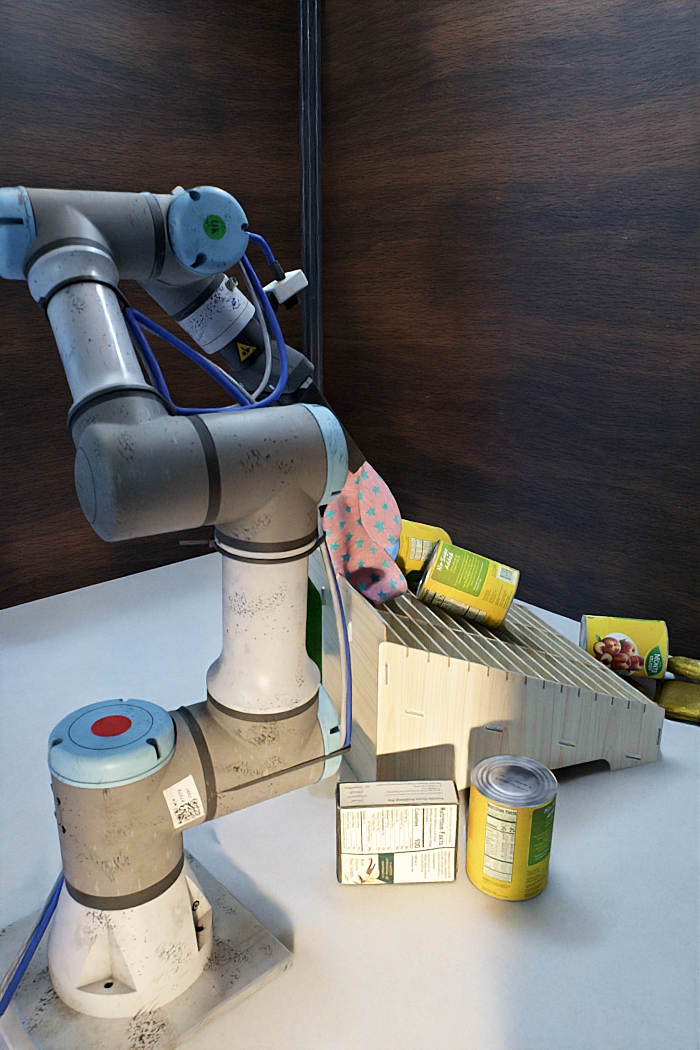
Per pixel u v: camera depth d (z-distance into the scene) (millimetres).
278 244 1496
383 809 703
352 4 1351
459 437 1372
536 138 1149
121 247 589
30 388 1251
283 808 832
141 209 594
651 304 1074
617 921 691
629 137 1049
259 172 1434
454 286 1313
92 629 1235
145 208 596
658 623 1041
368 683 809
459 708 801
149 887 587
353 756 885
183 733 598
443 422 1392
